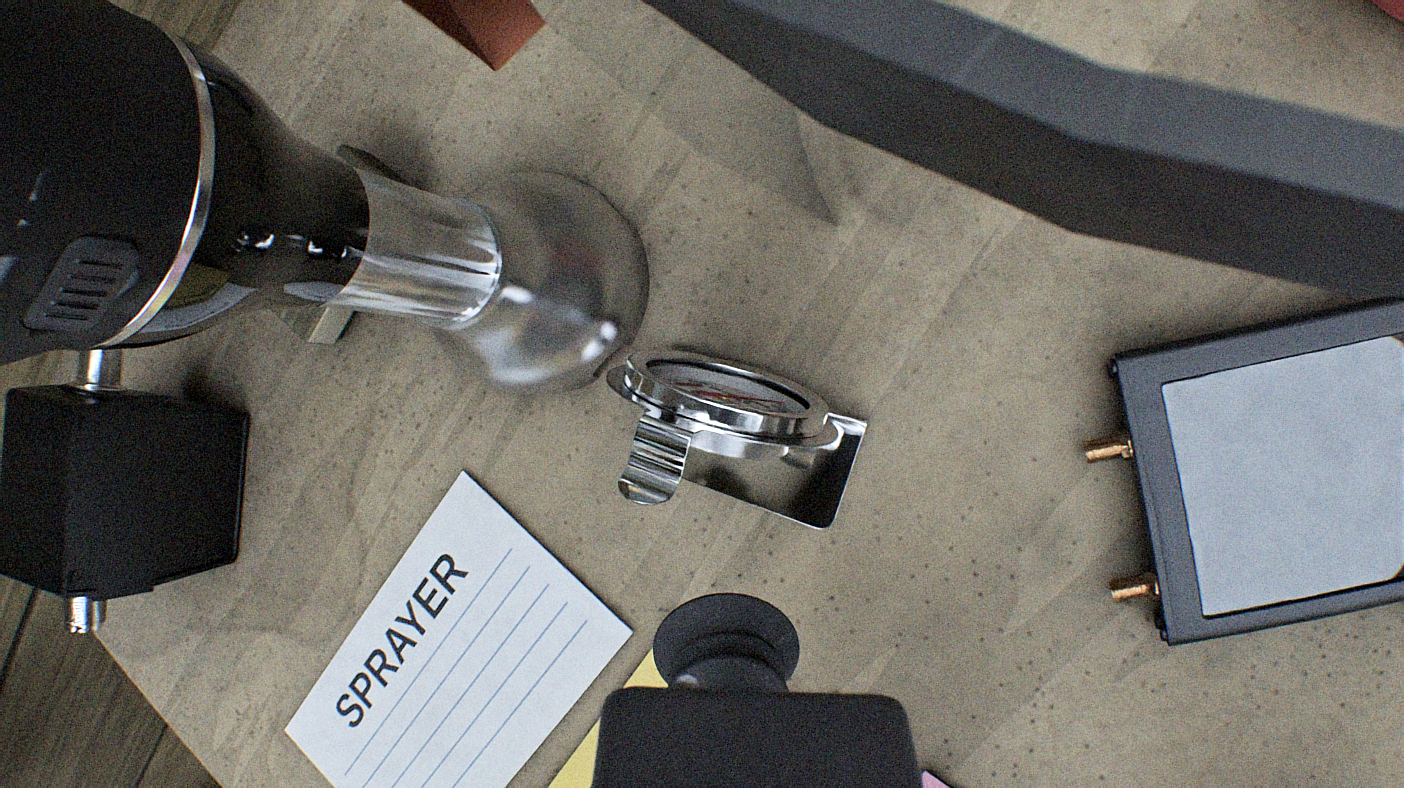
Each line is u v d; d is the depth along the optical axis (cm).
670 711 9.8
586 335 28.2
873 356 27.9
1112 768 25.5
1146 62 25.3
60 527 28.2
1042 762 26.1
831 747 9.5
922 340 27.4
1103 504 25.7
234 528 35.4
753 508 29.0
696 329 29.7
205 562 34.2
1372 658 23.2
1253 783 24.1
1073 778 25.8
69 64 11.6
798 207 28.6
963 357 27.0
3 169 10.9
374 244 20.6
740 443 24.0
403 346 33.2
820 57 5.8
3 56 10.5
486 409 32.1
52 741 55.6
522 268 26.2
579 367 28.9
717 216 29.5
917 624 27.4
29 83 10.9
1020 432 26.5
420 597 32.6
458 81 32.6
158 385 37.3
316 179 18.3
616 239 28.5
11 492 29.1
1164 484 23.2
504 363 28.3
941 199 27.2
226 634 36.0
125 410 30.1
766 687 15.4
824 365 28.3
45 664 51.0
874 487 27.8
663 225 30.0
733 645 15.8
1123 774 25.4
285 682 35.0
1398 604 22.9
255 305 18.0
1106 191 5.8
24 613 47.4
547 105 31.4
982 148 6.1
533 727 31.2
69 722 56.0
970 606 26.9
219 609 36.1
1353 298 23.5
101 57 12.3
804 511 28.4
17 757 53.3
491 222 25.4
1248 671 24.3
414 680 32.7
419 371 32.9
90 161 12.1
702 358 27.6
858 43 5.2
